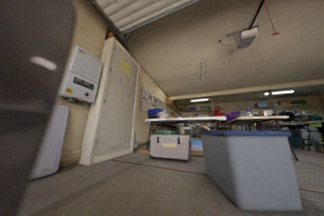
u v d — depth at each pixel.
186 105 8.326
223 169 0.686
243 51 2.741
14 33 0.097
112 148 1.535
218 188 0.753
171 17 1.949
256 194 0.553
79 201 0.595
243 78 4.106
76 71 1.207
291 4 1.727
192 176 0.950
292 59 3.013
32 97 0.124
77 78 1.209
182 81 4.421
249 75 3.885
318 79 4.060
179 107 8.069
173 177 0.924
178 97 6.105
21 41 0.104
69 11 0.181
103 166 1.183
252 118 1.785
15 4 0.095
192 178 0.909
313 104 5.650
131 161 1.393
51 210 0.525
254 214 0.518
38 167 0.863
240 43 2.059
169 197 0.642
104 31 1.818
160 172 1.032
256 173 0.575
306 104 5.569
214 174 0.817
